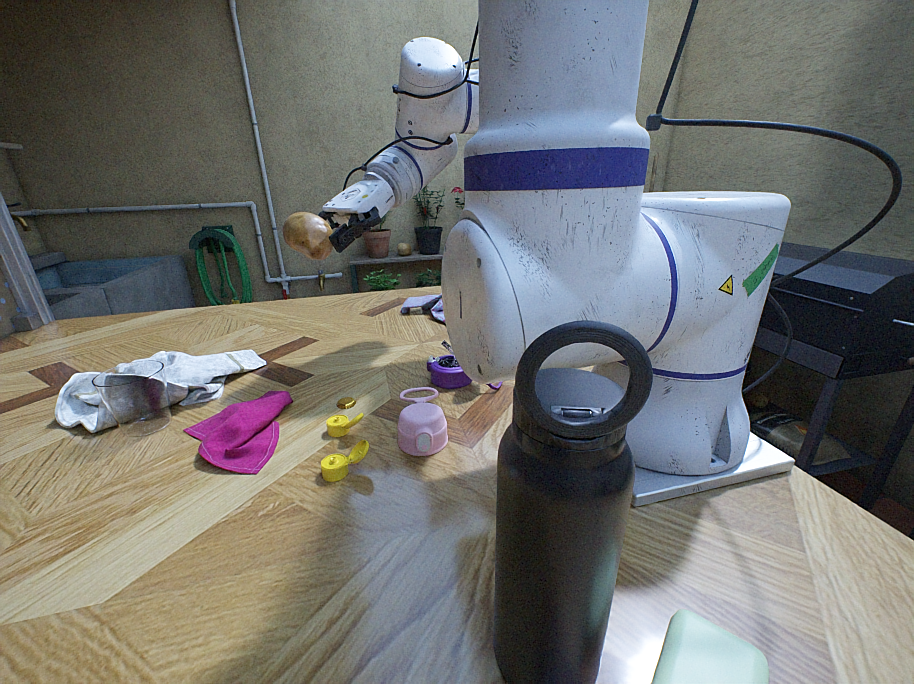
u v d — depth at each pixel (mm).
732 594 329
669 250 354
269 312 1078
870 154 1538
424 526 402
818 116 1695
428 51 633
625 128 292
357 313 1049
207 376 658
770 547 369
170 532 404
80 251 2051
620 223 316
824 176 1696
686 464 429
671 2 2211
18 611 333
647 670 281
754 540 377
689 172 2381
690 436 425
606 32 274
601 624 240
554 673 246
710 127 2210
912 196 1434
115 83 1840
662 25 2244
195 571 362
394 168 726
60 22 1729
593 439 190
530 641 242
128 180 1984
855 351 1190
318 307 1108
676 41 2291
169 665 292
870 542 371
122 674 288
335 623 317
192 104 1928
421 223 2360
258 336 912
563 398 204
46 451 534
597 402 199
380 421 579
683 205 365
